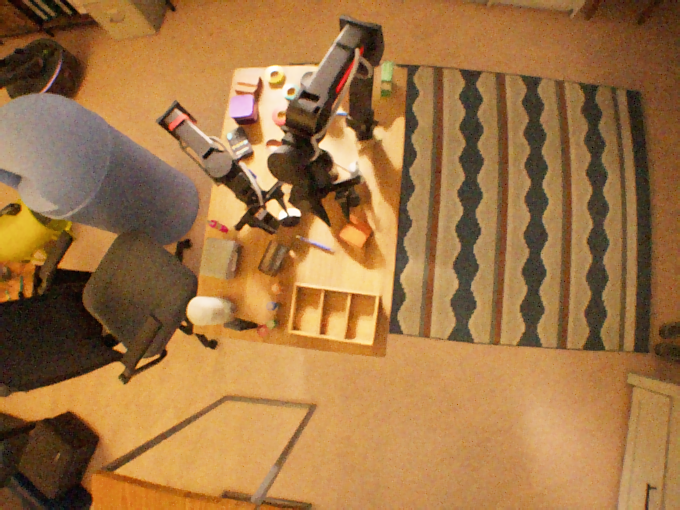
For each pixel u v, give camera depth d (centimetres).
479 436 163.7
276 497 173.1
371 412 172.0
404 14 193.2
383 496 166.4
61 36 230.6
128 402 189.5
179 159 201.3
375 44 66.8
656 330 156.3
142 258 146.5
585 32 177.6
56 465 165.2
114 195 131.7
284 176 63.6
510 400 163.6
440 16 190.2
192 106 204.4
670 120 165.8
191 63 208.5
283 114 114.1
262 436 177.6
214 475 178.6
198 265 192.3
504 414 163.3
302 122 60.9
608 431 154.5
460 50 186.3
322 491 170.5
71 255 205.2
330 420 174.2
